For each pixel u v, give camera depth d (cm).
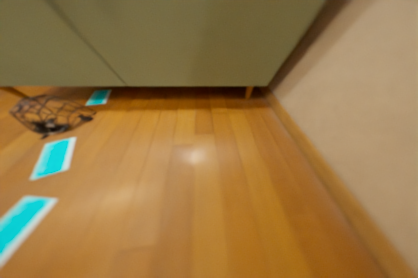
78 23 24.0
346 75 26.5
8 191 28.6
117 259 22.0
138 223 25.6
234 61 34.5
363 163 24.5
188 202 28.5
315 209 28.6
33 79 36.5
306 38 35.9
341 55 27.2
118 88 61.5
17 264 21.1
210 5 22.5
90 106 51.0
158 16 23.7
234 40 28.9
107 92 58.5
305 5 23.3
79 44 27.7
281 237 25.0
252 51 31.8
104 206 27.3
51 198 28.0
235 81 42.3
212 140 41.3
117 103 53.1
